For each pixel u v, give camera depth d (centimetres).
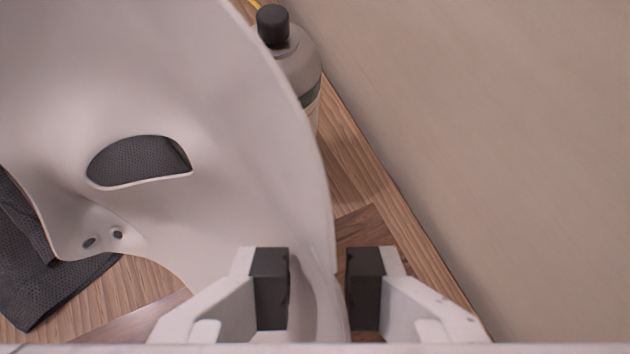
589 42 14.3
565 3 14.6
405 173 32.5
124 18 9.9
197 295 8.8
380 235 28.8
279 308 10.0
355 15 29.9
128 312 25.9
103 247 16.9
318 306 11.0
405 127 29.5
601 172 15.9
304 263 10.9
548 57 16.1
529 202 20.4
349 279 9.9
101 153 28.4
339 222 29.1
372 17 27.7
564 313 21.2
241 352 6.2
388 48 27.4
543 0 15.3
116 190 13.3
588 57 14.5
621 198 15.5
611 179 15.6
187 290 26.5
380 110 32.3
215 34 6.8
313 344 6.4
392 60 27.5
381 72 29.6
